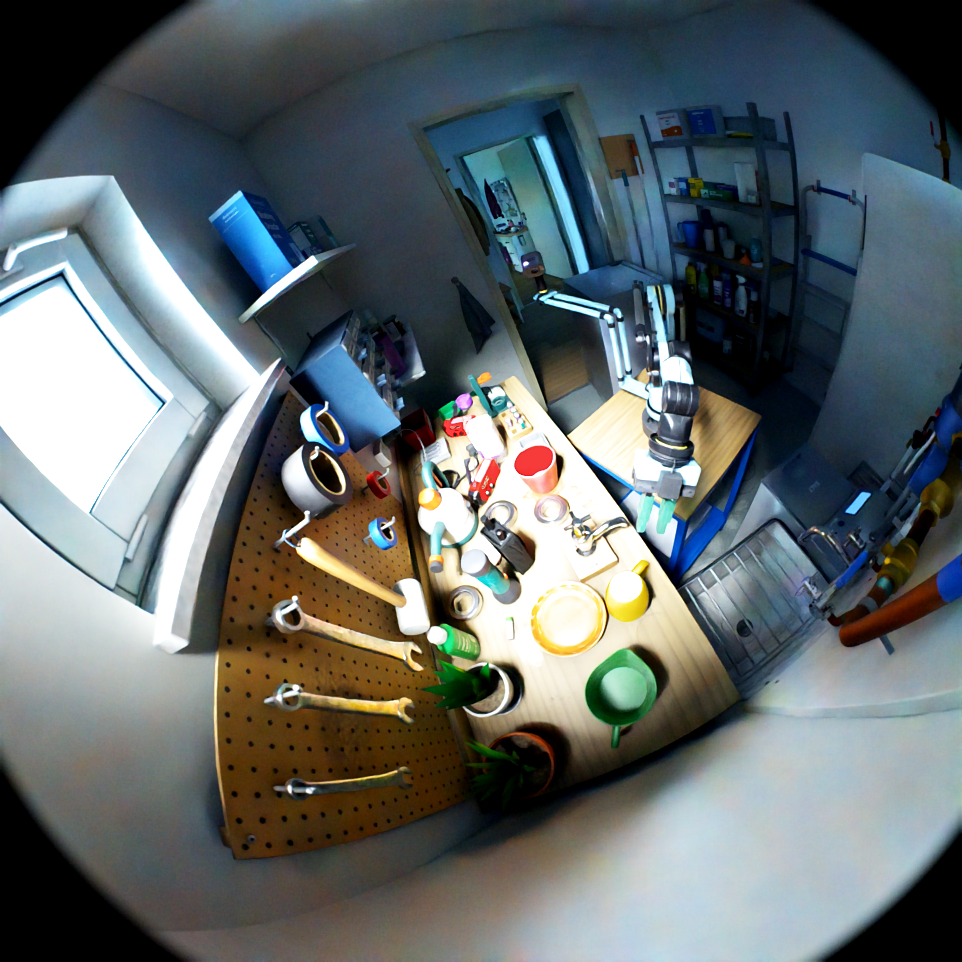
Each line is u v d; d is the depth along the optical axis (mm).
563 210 2858
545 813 362
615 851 158
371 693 373
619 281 1500
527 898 114
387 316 1548
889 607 104
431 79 691
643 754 413
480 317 1679
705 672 459
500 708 482
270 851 101
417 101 773
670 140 958
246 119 471
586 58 664
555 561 718
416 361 1195
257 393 413
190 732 136
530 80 774
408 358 1249
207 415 457
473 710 503
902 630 131
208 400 469
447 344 1780
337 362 625
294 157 785
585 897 97
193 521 233
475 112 909
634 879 101
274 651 271
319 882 111
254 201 387
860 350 663
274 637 282
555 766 386
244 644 238
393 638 506
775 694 309
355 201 1069
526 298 3856
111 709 78
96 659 88
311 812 168
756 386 1670
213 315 398
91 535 163
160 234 248
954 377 277
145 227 206
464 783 397
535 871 163
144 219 199
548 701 539
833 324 1068
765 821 89
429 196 1169
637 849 146
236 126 471
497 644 648
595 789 406
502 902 113
